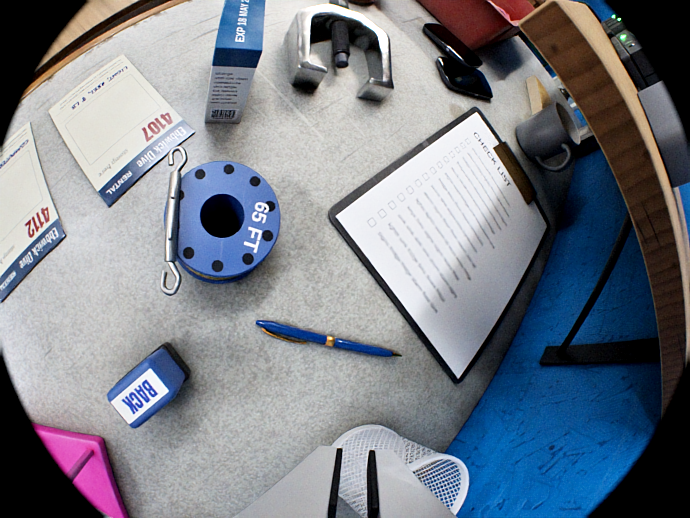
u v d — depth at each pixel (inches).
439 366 12.16
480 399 12.90
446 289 12.79
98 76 8.27
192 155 9.72
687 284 3.29
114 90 8.57
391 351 11.15
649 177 2.59
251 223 8.37
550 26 2.42
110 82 8.50
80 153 7.78
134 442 7.00
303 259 10.71
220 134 10.27
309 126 11.83
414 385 11.52
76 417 6.24
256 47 7.16
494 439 10.30
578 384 9.15
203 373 8.60
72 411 6.22
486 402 12.45
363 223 11.74
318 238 11.09
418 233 12.72
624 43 6.81
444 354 12.16
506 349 14.06
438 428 11.60
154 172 9.05
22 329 5.90
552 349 11.53
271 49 11.85
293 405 9.54
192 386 8.35
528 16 2.54
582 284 13.10
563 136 15.27
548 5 2.23
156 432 7.45
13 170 6.26
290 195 10.96
